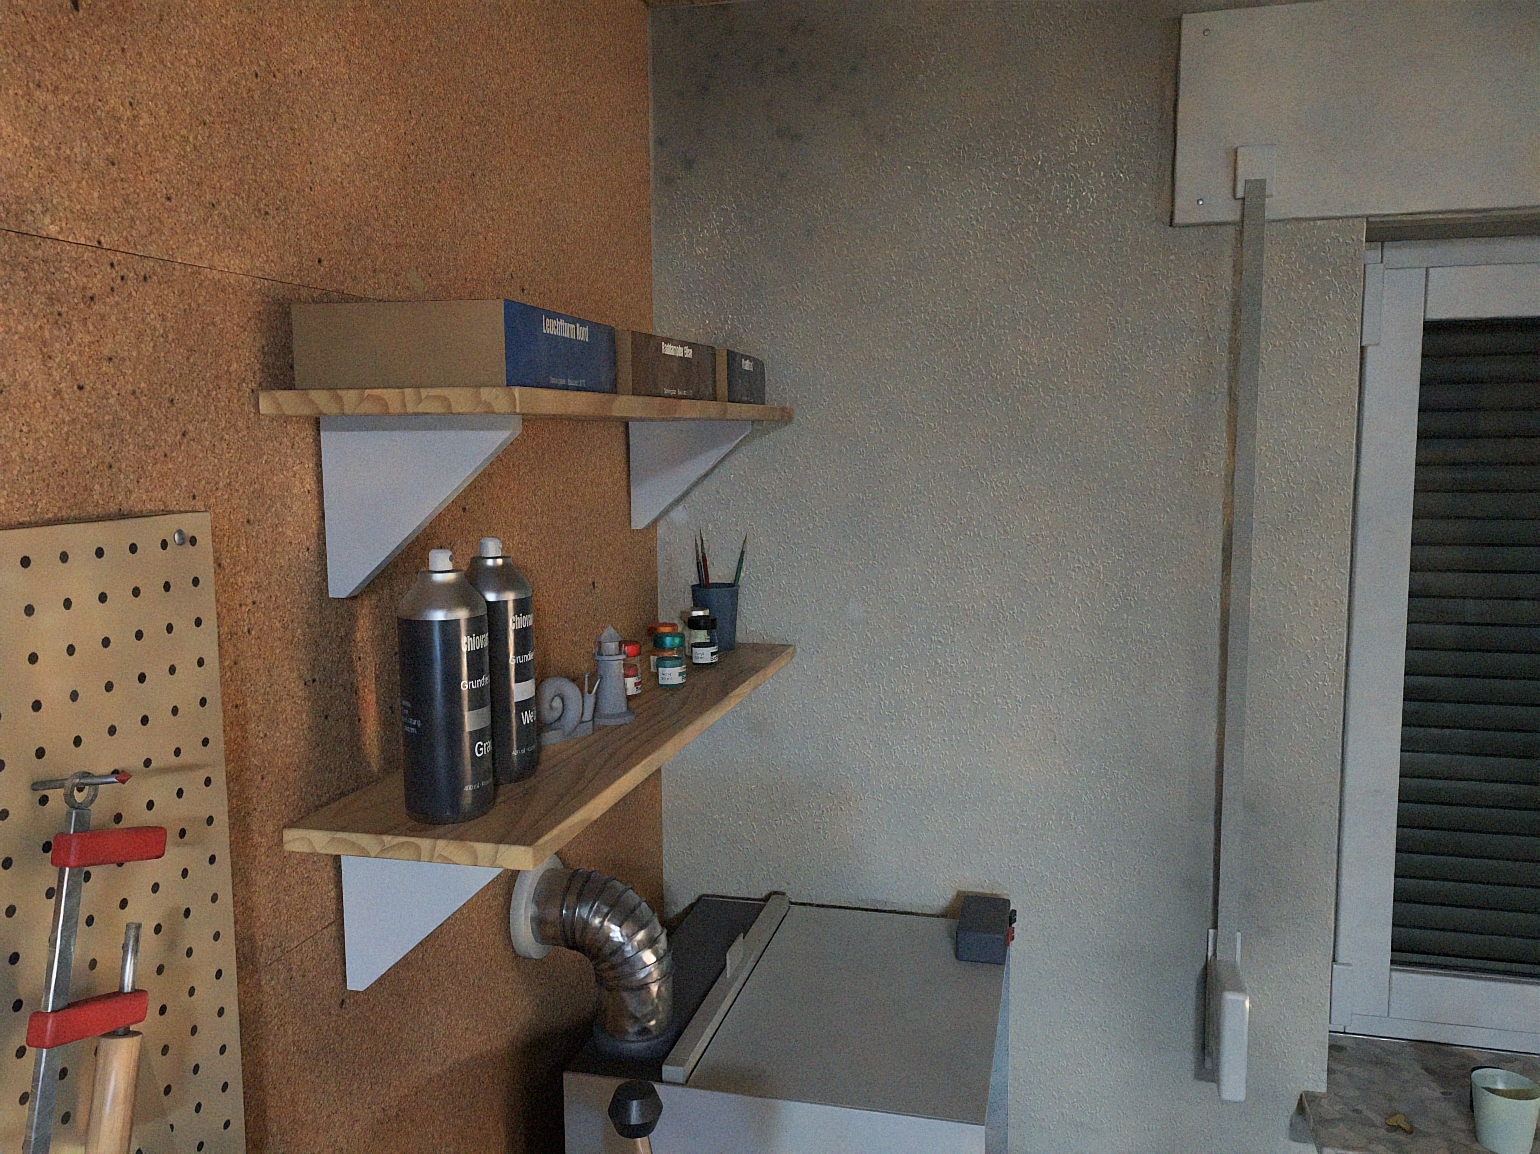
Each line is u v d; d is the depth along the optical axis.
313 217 0.934
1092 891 1.625
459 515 1.163
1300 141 1.445
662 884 1.769
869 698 1.668
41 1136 0.629
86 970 0.701
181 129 0.797
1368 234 1.553
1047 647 1.603
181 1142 0.780
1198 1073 1.619
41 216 0.692
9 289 0.672
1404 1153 1.452
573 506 1.427
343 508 0.940
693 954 1.519
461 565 1.169
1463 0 1.390
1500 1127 1.443
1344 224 1.463
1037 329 1.561
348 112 0.976
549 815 0.923
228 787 0.853
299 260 0.918
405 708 0.902
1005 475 1.591
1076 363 1.554
